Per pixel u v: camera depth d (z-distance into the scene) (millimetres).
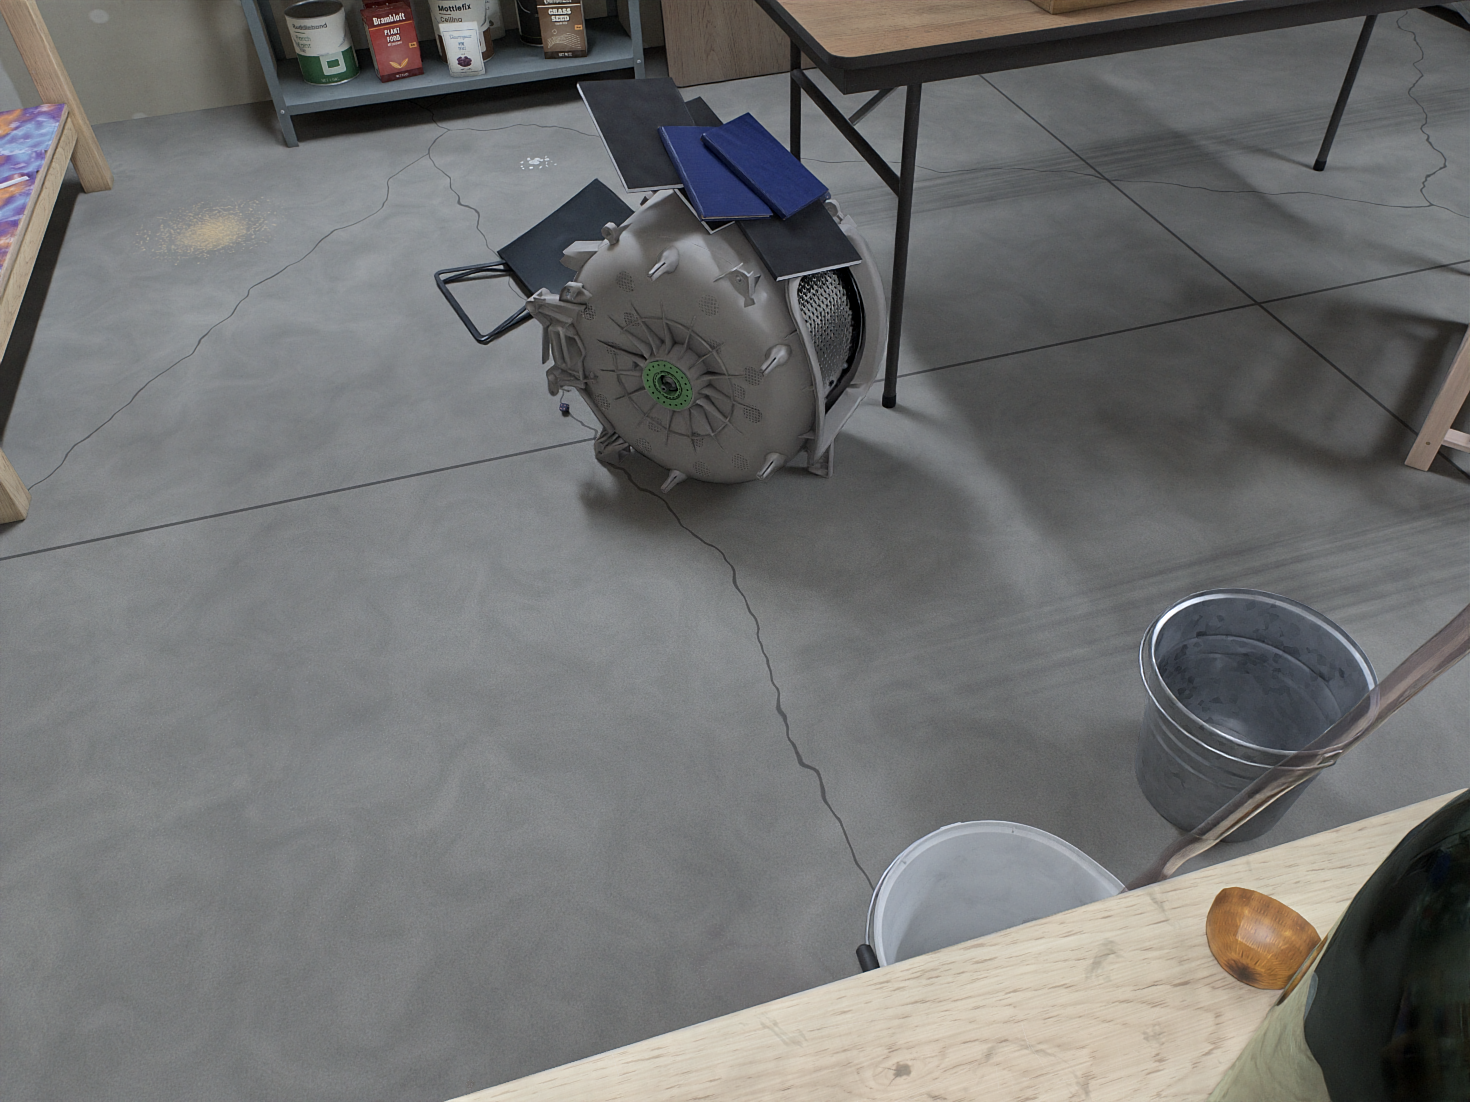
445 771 1650
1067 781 1602
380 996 1404
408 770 1653
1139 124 3202
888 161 3081
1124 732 1661
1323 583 1869
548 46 3371
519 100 3476
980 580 1900
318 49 3229
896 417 2238
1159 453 2129
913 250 2720
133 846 1574
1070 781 1602
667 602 1886
